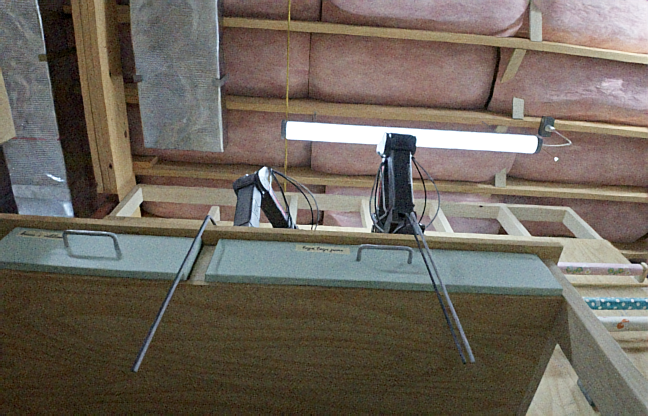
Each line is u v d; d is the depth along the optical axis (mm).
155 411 927
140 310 802
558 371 1403
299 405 924
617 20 2223
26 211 2285
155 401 913
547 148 2519
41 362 861
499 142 2002
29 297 786
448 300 642
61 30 2044
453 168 2511
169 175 2464
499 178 2559
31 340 834
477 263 872
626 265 1857
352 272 813
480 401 934
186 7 1945
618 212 2756
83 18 1871
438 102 2458
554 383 1356
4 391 897
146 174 2458
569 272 1836
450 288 805
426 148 2448
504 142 2003
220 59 2096
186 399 910
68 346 841
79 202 2355
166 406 920
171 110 2148
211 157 2528
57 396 907
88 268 768
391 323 830
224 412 930
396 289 807
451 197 2576
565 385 1349
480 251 914
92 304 795
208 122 2178
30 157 2151
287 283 792
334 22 2260
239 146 2457
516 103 2380
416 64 2322
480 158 2496
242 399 913
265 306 805
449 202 2554
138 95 2116
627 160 2589
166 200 2491
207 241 896
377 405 930
